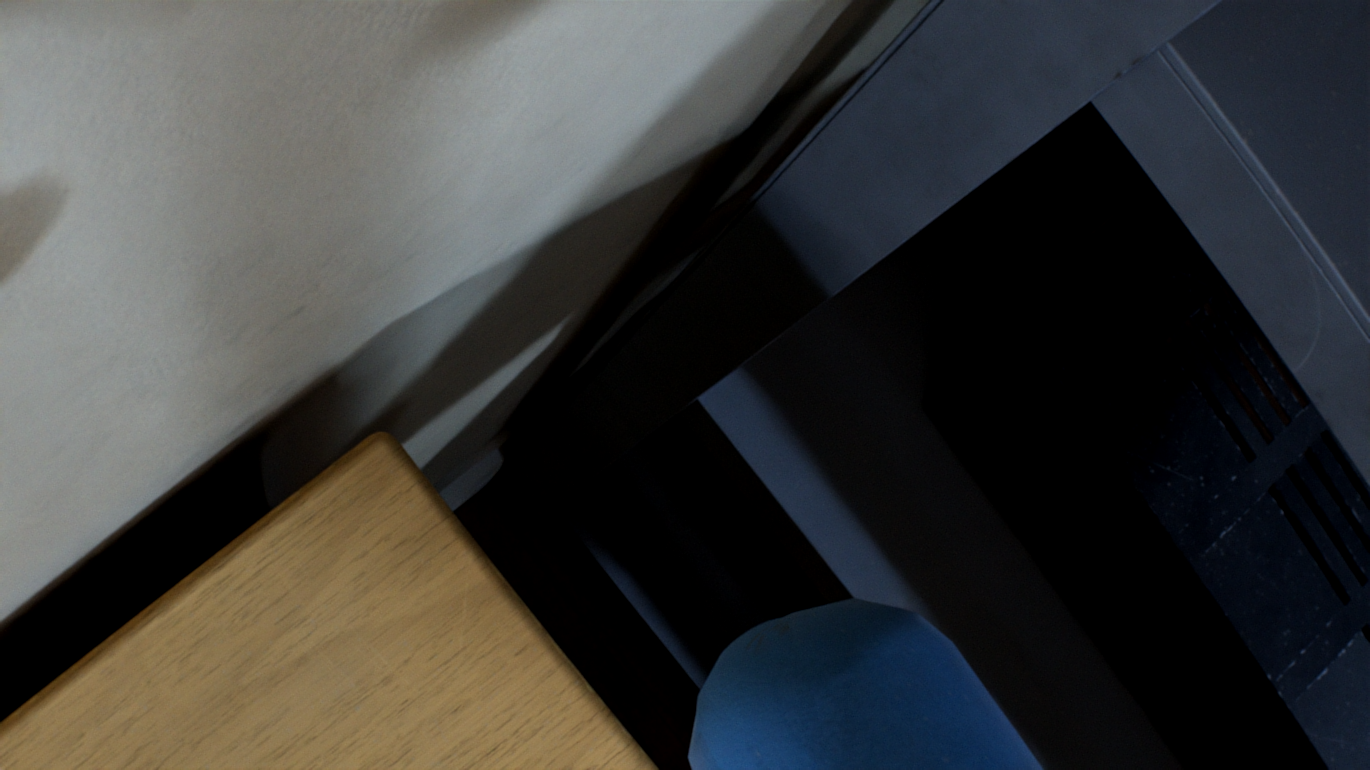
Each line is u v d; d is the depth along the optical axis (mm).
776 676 106
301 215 224
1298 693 559
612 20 252
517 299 486
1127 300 572
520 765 332
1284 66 300
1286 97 299
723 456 677
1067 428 576
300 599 329
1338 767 557
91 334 199
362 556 334
